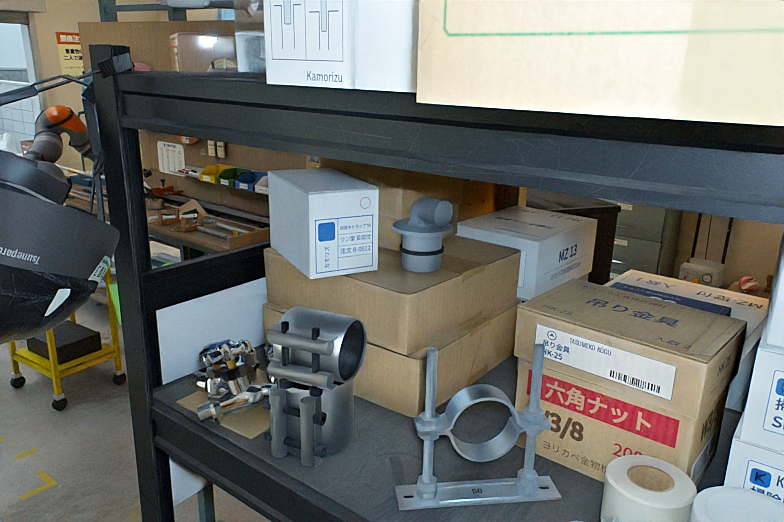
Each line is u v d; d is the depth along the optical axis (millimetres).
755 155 316
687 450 574
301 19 438
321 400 638
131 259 700
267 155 3760
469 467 651
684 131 330
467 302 788
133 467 2956
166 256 5465
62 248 541
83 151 3652
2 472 2913
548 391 650
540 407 660
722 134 319
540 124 377
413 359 714
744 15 217
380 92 444
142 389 750
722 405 657
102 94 661
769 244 4467
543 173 384
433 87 297
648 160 348
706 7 223
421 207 747
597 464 634
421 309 718
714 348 565
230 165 3993
